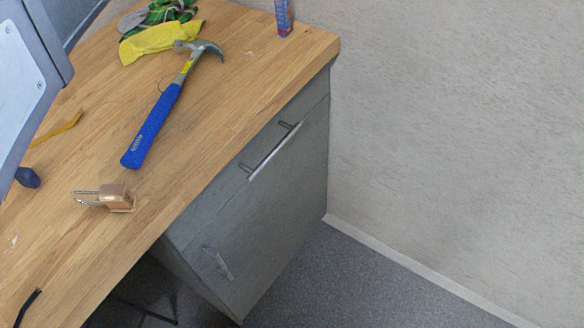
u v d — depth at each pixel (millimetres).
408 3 622
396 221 1192
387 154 982
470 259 1074
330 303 1301
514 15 499
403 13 645
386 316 1252
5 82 163
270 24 800
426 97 760
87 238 509
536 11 465
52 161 608
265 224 961
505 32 534
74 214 535
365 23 719
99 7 263
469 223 959
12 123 173
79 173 585
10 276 467
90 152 612
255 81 685
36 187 560
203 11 864
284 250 1196
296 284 1354
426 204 1027
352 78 861
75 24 235
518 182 742
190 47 737
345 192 1262
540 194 717
